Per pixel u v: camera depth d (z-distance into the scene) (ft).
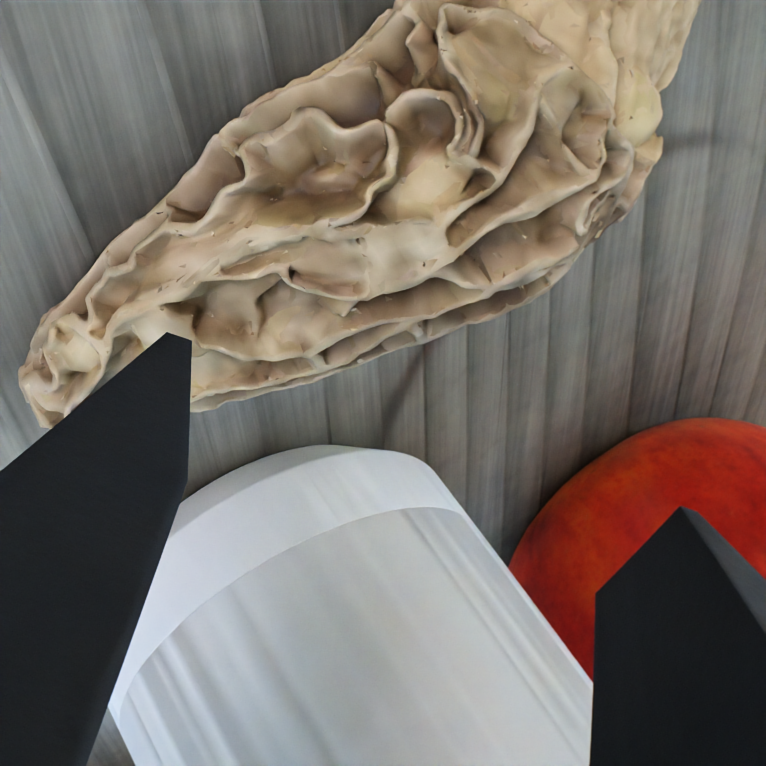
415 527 0.363
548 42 0.259
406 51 0.276
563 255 0.273
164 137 0.298
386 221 0.261
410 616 0.332
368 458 0.387
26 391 0.313
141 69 0.282
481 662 0.319
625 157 0.267
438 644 0.323
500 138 0.258
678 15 0.283
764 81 0.390
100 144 0.291
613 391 0.487
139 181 0.304
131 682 0.373
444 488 0.403
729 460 0.444
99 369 0.296
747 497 0.423
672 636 0.196
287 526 0.362
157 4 0.271
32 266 0.308
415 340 0.298
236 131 0.279
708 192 0.420
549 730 0.301
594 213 0.271
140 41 0.276
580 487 0.487
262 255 0.274
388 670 0.318
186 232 0.280
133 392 0.179
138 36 0.275
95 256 0.315
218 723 0.335
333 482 0.374
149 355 0.194
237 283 0.283
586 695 0.323
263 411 0.388
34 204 0.295
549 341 0.436
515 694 0.311
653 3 0.272
